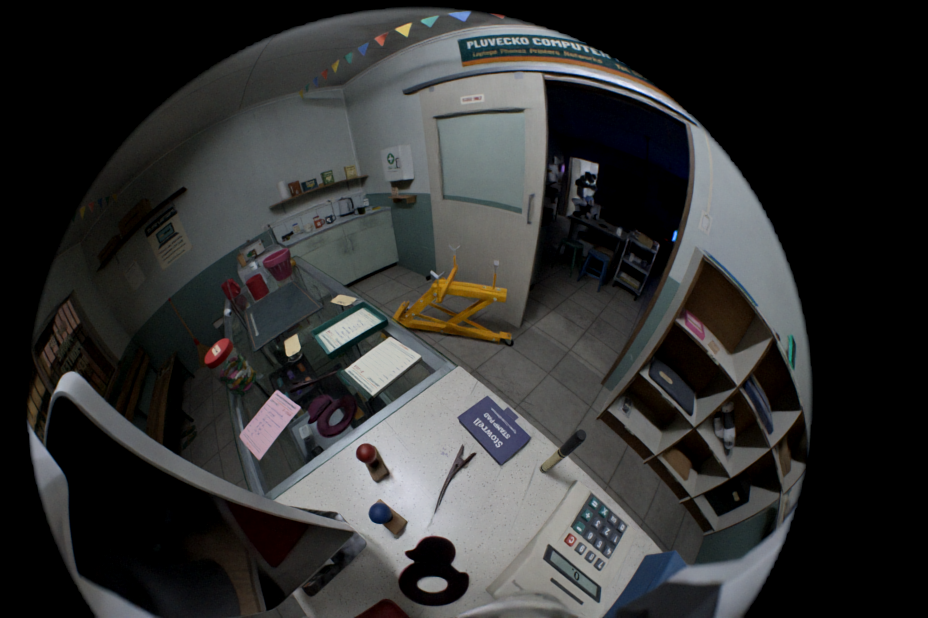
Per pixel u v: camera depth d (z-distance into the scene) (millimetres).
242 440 434
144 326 1304
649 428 1077
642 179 2009
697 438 819
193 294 1641
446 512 331
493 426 389
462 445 380
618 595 193
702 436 615
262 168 1250
